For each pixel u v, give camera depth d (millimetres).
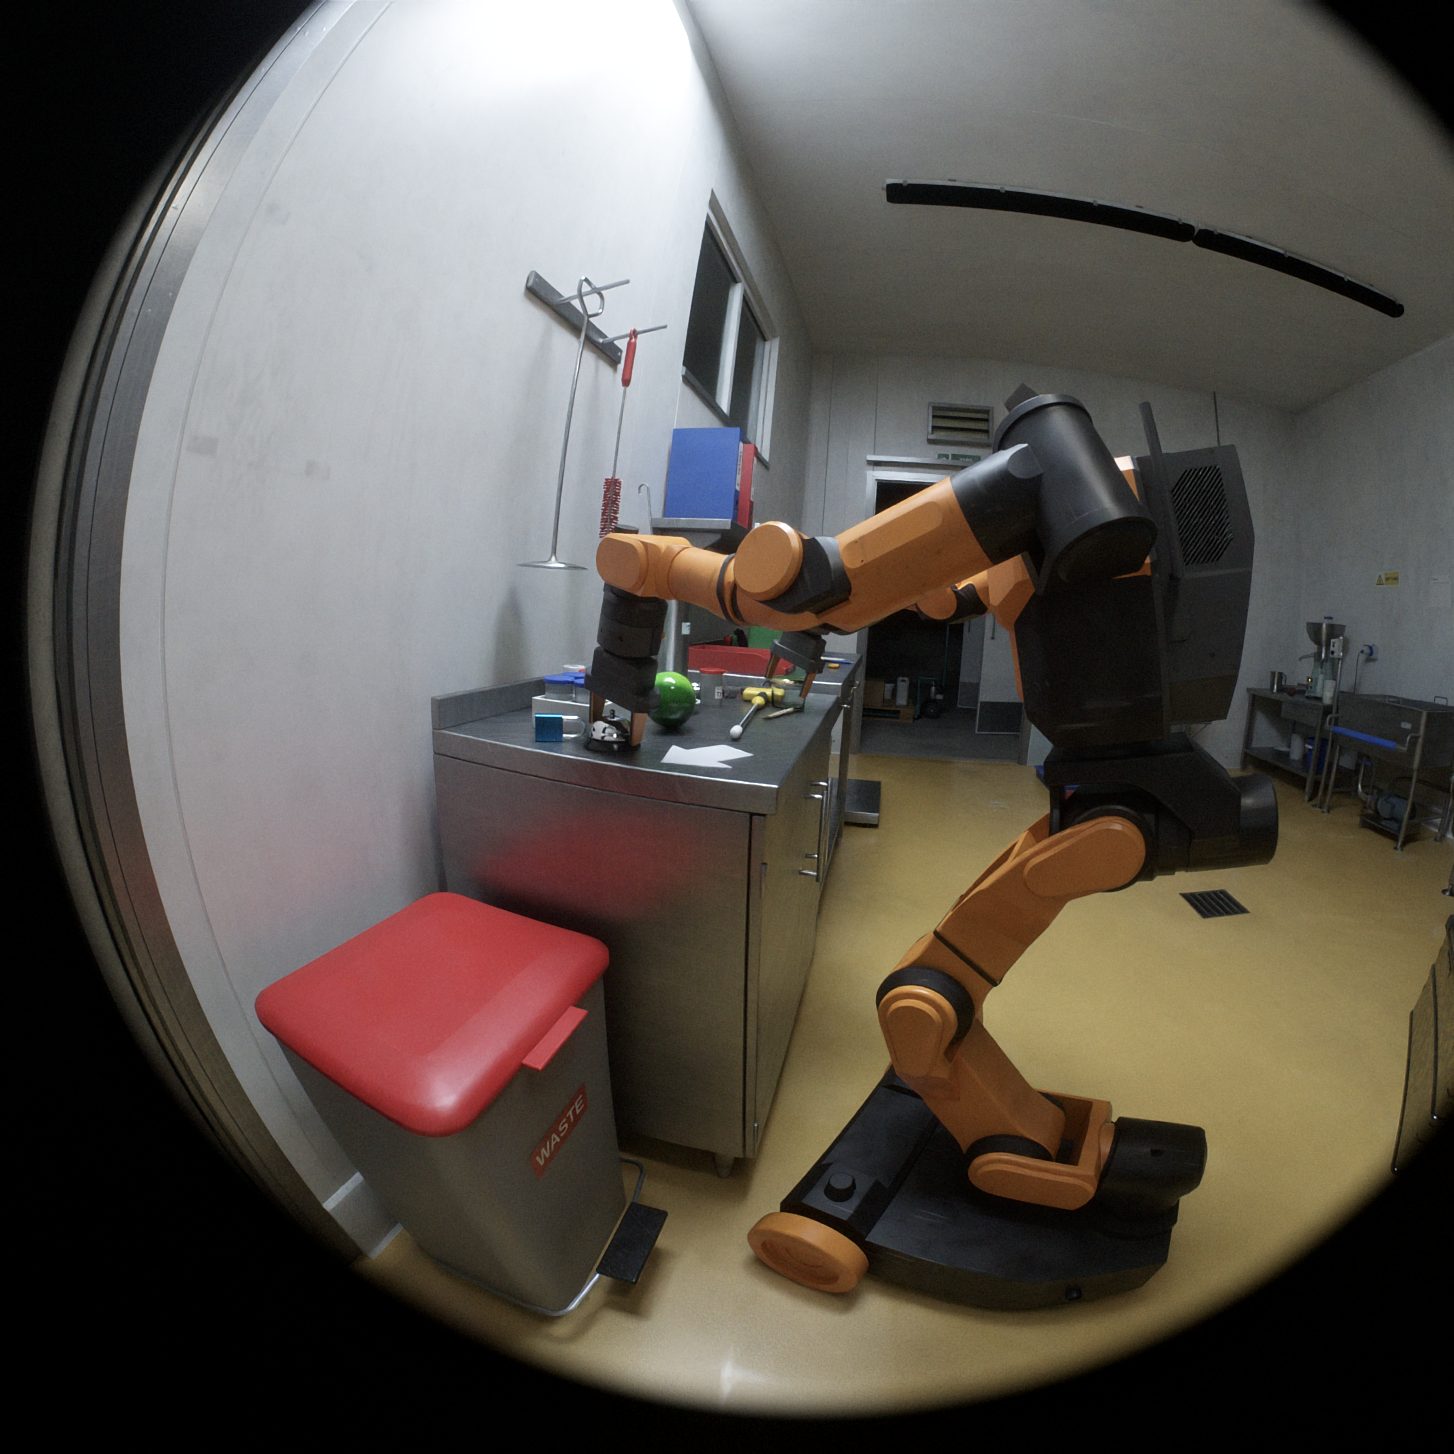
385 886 688
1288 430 3933
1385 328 2185
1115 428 4164
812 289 3428
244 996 369
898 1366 324
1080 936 1775
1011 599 594
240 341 387
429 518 800
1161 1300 344
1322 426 3542
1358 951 1261
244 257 346
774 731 1012
